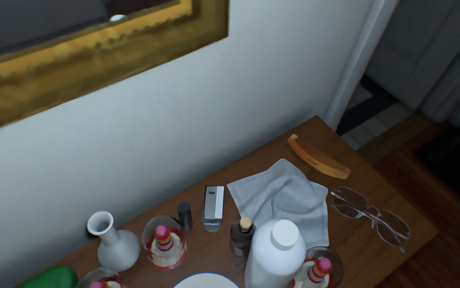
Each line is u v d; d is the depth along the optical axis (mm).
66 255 580
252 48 474
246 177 630
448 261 1374
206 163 637
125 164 495
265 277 409
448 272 1349
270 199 607
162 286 521
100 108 393
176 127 502
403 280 1324
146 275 529
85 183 473
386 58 1783
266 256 382
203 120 529
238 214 591
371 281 539
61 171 430
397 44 1702
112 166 481
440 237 1428
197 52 418
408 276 1333
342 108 800
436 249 1398
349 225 589
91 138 418
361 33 624
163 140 506
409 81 1738
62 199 469
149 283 523
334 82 711
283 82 590
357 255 561
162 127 483
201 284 510
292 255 379
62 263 535
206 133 562
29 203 438
